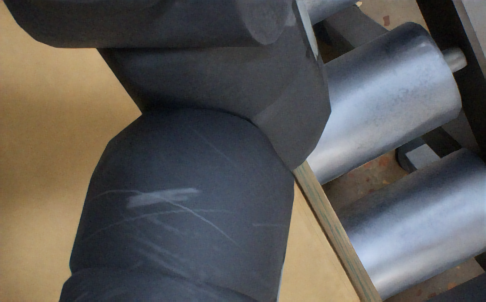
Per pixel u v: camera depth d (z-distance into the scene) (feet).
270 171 0.190
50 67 0.457
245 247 0.178
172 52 0.179
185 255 0.172
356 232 1.231
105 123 0.470
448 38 1.270
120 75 0.193
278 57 0.193
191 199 0.177
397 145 1.194
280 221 0.190
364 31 2.578
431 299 1.365
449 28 1.231
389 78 1.136
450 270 3.539
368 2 3.142
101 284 0.173
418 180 1.251
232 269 0.175
